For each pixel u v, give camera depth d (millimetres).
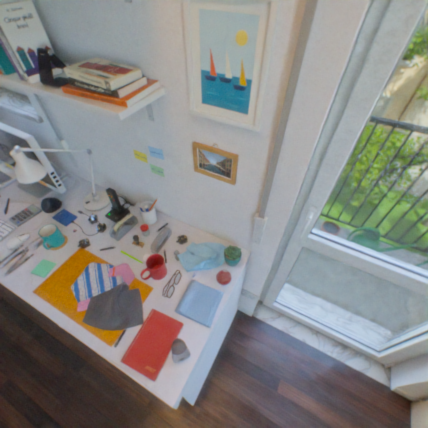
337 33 495
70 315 967
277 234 1007
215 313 977
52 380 1452
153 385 821
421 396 1341
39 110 1244
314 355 1558
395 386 1415
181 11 608
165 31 661
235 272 1111
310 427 1325
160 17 643
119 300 995
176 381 829
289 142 707
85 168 1433
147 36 696
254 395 1415
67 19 788
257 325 1678
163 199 1249
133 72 689
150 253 1172
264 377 1474
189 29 614
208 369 1427
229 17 561
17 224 1261
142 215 1242
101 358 1530
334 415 1360
